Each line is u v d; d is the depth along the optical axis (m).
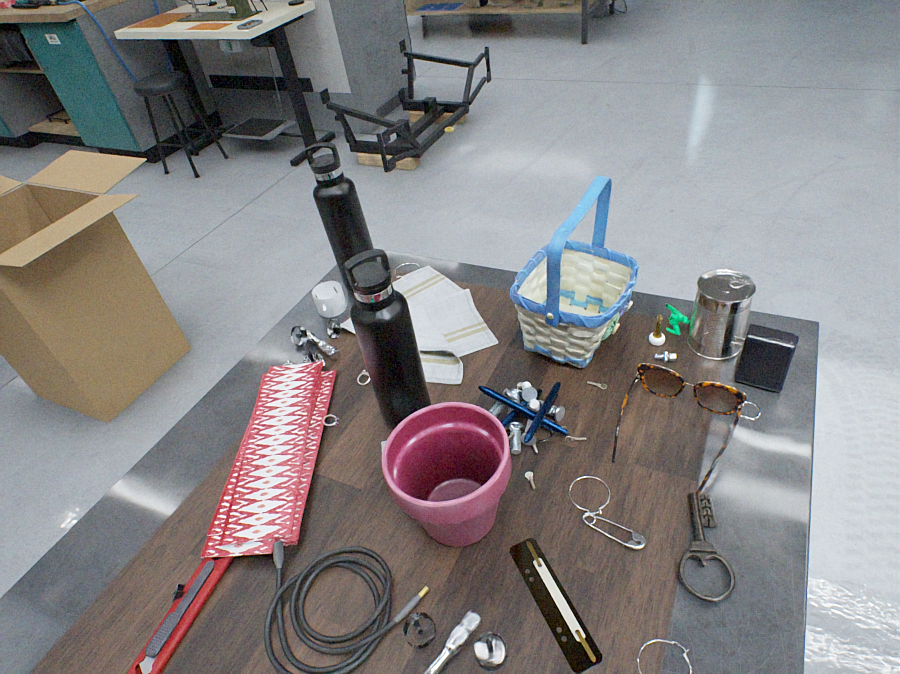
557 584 0.641
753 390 0.814
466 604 0.638
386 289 0.689
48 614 0.690
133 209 3.298
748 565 0.635
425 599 0.648
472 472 0.736
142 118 3.632
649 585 0.630
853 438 1.629
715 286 0.821
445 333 0.979
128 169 1.936
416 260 1.161
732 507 0.688
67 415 2.086
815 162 2.783
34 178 2.016
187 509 0.776
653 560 0.650
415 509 0.602
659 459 0.747
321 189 0.969
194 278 2.672
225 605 0.670
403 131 3.007
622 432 0.785
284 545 0.718
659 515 0.689
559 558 0.664
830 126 3.039
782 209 2.519
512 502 0.726
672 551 0.655
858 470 1.554
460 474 0.743
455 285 1.077
